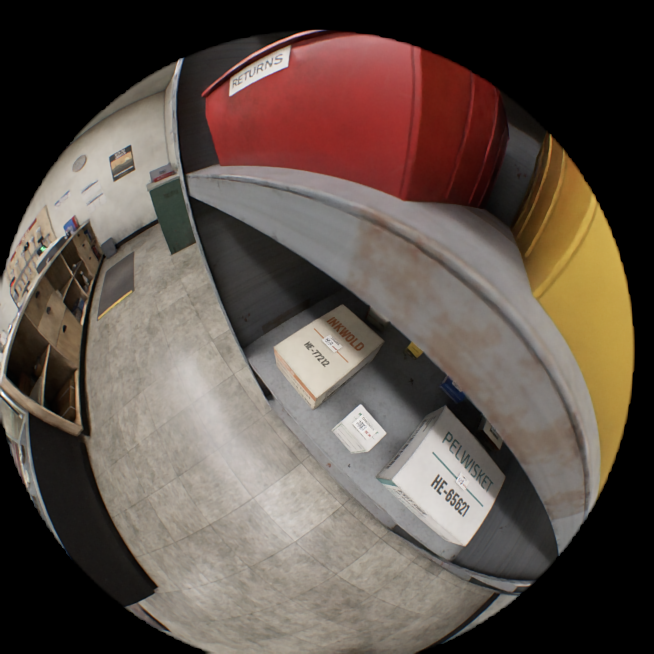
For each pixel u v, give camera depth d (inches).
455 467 12.10
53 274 23.10
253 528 25.43
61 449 12.88
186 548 19.57
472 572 4.79
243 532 24.64
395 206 1.98
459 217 2.60
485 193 5.47
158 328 47.20
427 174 2.01
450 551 9.32
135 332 45.85
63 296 28.17
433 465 12.34
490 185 5.21
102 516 13.41
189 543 20.56
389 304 2.37
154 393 37.23
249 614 10.90
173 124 2.83
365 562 21.92
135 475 25.83
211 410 37.24
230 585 16.13
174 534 20.82
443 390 19.60
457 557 8.45
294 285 19.81
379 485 14.43
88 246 49.81
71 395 25.09
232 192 3.57
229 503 27.62
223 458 32.36
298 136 2.40
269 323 21.49
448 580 14.40
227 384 40.69
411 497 11.00
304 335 17.69
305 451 34.76
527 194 3.71
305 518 27.57
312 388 15.07
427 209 2.27
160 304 52.27
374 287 2.41
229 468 31.47
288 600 15.51
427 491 11.18
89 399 31.76
